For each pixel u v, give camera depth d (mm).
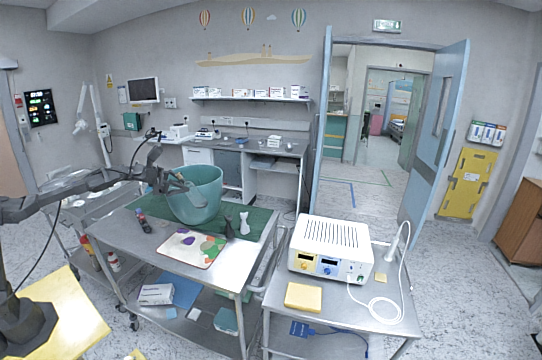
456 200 2174
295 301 670
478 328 1140
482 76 1659
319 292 703
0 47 1672
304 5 1967
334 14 1920
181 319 1113
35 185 2463
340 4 1862
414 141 4018
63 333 440
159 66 2755
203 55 2511
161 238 892
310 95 2327
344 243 773
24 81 2108
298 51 2179
